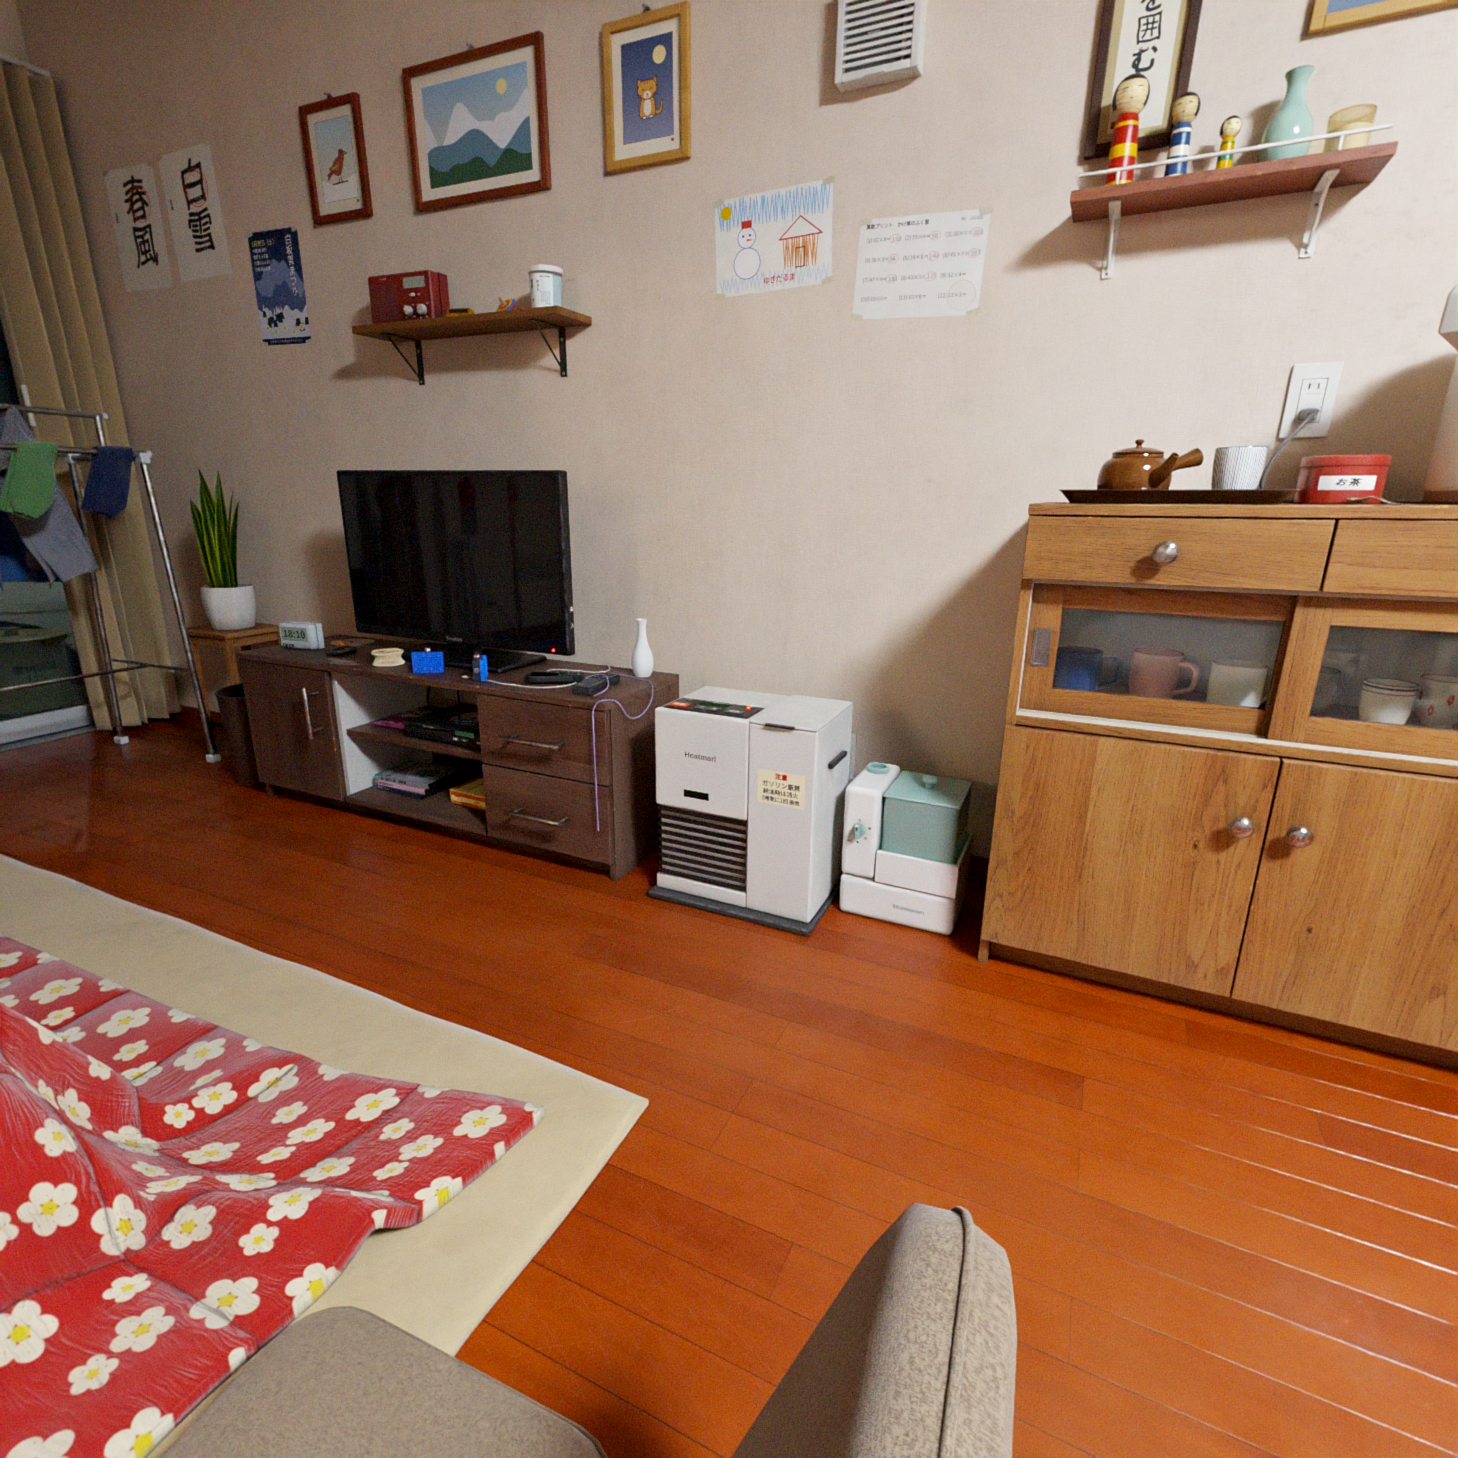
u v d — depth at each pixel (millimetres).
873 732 1900
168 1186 963
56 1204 848
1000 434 1621
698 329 1837
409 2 1945
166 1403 767
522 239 1973
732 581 1960
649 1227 976
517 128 1898
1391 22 1249
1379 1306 898
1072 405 1554
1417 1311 894
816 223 1671
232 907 1710
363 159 2099
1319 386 1383
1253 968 1303
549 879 1841
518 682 1874
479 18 1879
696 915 1689
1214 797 1264
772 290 1743
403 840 2040
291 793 2334
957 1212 477
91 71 2453
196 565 2847
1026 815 1399
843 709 1656
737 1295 895
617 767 1770
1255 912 1281
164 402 2698
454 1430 684
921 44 1495
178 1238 917
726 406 1855
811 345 1737
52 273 2590
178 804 2263
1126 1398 802
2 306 2498
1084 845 1369
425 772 2212
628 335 1916
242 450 2595
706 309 1818
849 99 1589
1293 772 1209
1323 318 1365
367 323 2246
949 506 1697
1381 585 1109
